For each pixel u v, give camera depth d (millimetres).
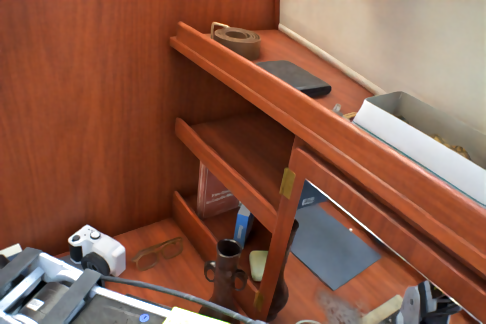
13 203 731
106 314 301
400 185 403
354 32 631
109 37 680
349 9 625
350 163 450
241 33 704
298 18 791
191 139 819
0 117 634
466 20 423
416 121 491
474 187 358
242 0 803
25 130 674
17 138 672
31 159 709
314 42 760
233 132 897
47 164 735
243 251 883
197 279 861
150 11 699
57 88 671
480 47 417
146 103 800
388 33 555
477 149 430
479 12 404
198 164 980
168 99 827
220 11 786
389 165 409
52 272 351
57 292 311
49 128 700
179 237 924
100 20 654
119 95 753
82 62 674
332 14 674
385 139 431
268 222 655
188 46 703
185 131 833
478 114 445
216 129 899
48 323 283
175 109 851
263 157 826
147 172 897
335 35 686
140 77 760
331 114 463
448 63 467
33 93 649
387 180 416
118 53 706
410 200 397
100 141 781
